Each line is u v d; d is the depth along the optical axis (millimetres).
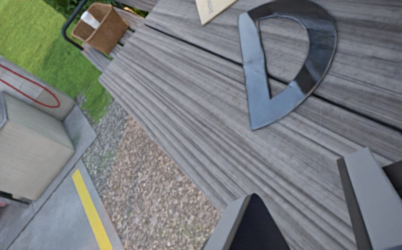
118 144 2047
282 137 234
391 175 55
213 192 249
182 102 331
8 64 2384
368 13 240
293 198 206
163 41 423
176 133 313
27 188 2279
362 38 232
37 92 2574
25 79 2455
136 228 1569
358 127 202
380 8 235
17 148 2121
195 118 306
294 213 201
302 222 195
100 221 1766
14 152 2122
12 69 2412
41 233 2090
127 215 1658
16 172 2187
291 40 276
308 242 187
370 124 198
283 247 73
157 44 430
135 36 488
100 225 1748
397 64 206
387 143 187
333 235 181
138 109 379
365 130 198
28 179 2254
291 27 284
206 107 304
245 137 256
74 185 2129
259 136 247
